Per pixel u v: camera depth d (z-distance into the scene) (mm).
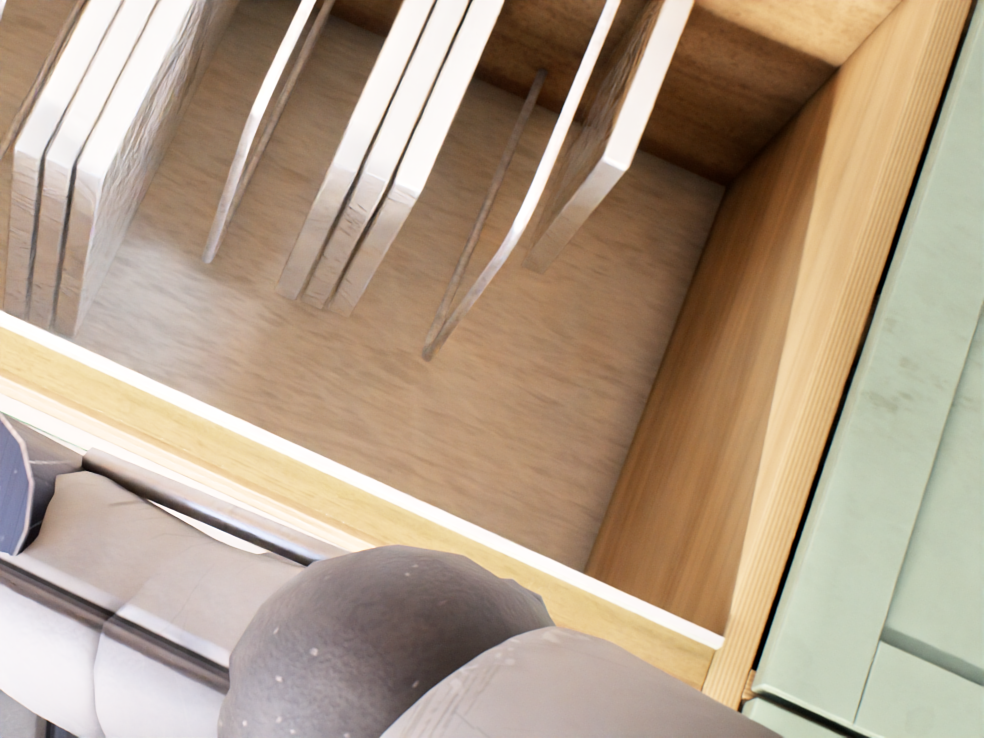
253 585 112
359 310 1540
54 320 1515
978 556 1079
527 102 1553
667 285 1572
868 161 1210
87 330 1515
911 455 1091
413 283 1552
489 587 105
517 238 1224
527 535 1491
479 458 1509
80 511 121
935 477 1093
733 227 1508
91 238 1264
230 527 120
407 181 1220
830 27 1363
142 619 113
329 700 101
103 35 1217
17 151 1186
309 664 103
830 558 1067
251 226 1556
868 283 1149
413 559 106
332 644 102
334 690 101
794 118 1469
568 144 1606
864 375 1106
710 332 1426
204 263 1542
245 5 1622
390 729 97
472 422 1518
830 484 1082
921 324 1119
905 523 1078
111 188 1245
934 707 1044
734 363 1315
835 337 1136
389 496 1073
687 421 1373
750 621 1074
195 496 123
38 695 119
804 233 1286
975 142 1162
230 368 1515
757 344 1277
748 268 1398
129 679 112
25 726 135
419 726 96
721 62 1454
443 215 1574
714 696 1058
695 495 1261
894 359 1110
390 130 1238
